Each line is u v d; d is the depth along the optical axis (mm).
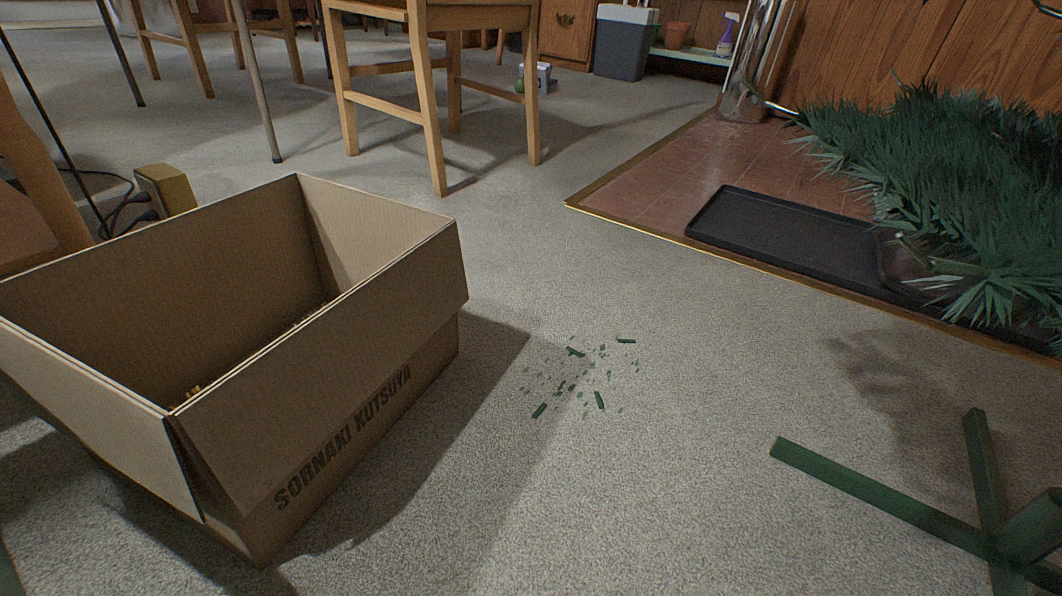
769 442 642
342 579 463
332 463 515
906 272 971
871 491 564
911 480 609
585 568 489
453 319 681
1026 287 191
